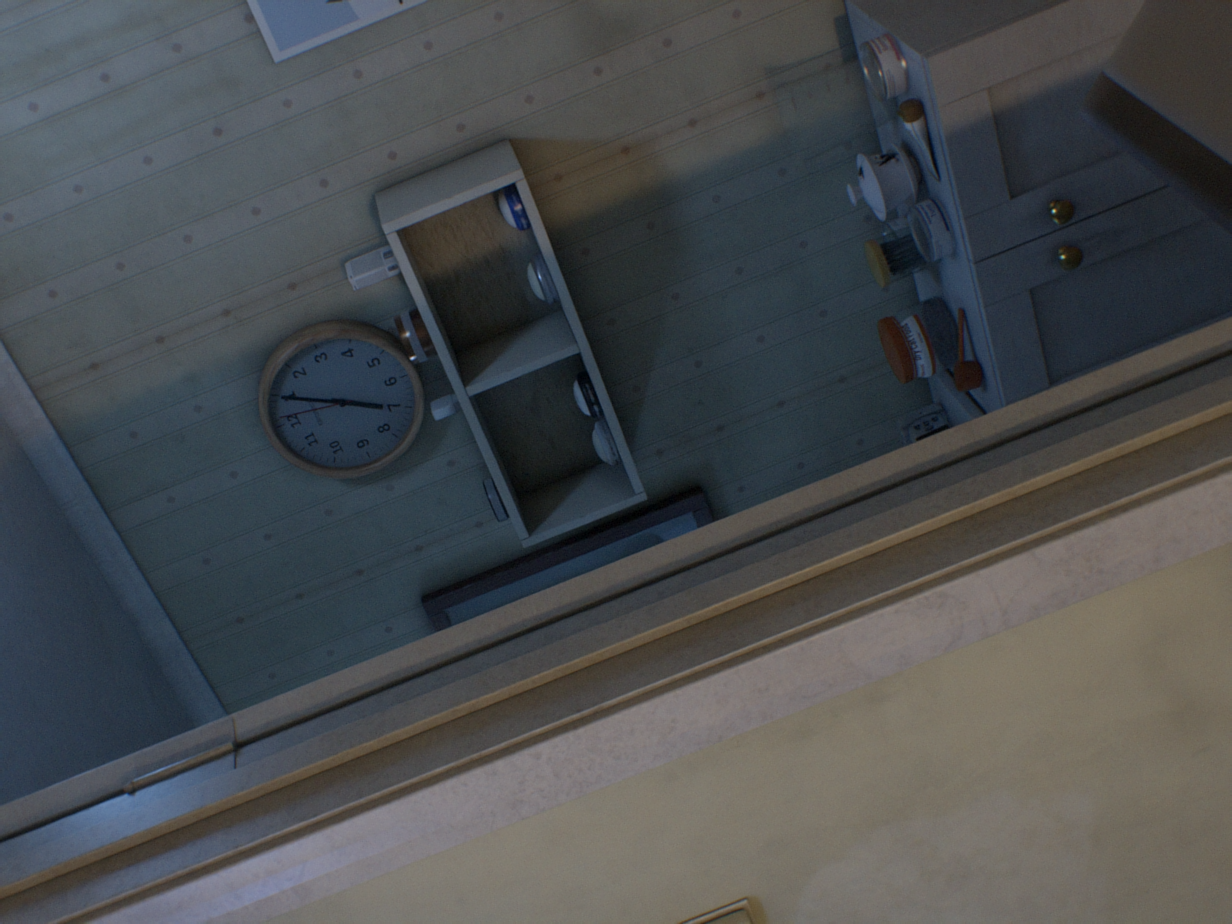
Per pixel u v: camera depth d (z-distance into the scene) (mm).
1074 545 1252
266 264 2539
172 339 2575
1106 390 1370
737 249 2657
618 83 2489
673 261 2649
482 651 1384
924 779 1363
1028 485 1293
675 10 2448
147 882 1283
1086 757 1380
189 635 2848
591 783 1284
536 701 1298
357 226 2533
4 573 2320
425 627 2920
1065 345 2439
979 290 2361
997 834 1408
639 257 2635
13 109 2363
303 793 1305
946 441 1385
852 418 2851
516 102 2478
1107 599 1299
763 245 2661
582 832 1330
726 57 2496
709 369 2757
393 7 2376
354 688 1395
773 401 2808
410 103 2452
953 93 2205
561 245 2603
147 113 2397
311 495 2751
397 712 1329
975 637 1274
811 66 2526
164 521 2730
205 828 1312
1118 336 2446
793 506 1386
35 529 2510
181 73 2376
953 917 1450
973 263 2342
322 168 2479
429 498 2791
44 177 2418
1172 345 1382
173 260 2512
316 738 1338
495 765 1267
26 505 2513
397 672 1393
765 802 1346
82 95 2369
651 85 2499
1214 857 1466
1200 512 1254
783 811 1354
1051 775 1384
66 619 2490
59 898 1305
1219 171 52
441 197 2398
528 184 2544
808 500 1386
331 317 2600
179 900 1280
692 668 1266
